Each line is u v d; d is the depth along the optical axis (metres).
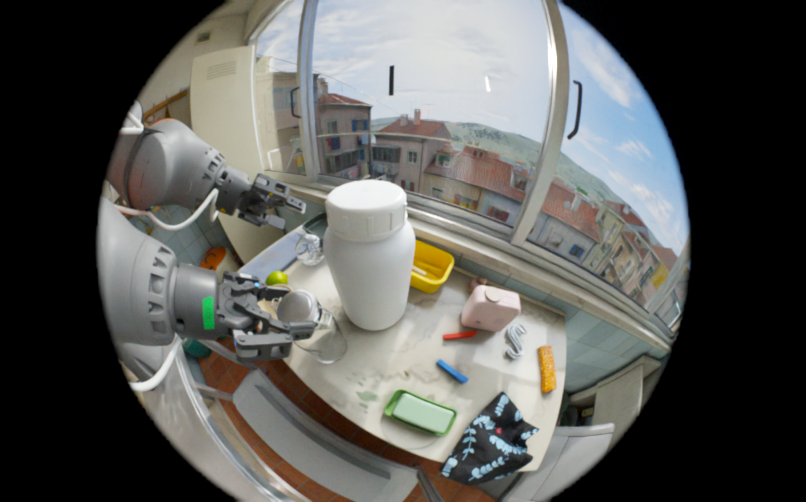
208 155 0.118
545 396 0.171
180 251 0.593
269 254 0.482
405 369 0.272
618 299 0.192
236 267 0.925
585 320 0.278
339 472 0.263
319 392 0.223
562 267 0.318
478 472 0.070
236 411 0.447
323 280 0.431
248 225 0.848
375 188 0.218
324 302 0.380
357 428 0.610
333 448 0.405
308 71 0.384
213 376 0.565
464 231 0.442
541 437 0.095
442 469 0.102
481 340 0.310
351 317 0.311
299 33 0.225
